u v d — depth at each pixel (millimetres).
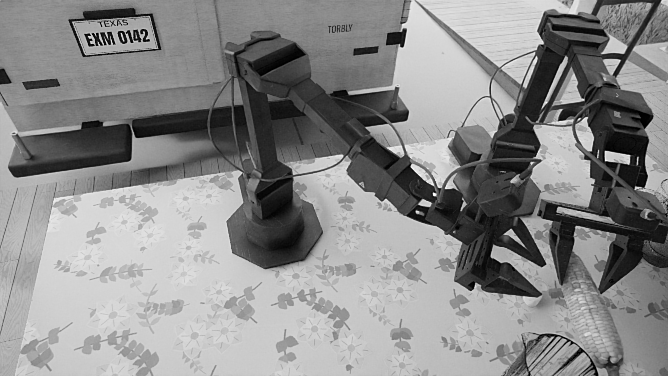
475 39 3691
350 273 909
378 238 978
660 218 447
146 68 2013
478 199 538
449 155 1193
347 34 2186
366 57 2310
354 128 623
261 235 903
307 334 810
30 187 2167
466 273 545
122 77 2011
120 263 900
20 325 1664
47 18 1756
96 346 776
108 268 890
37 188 2165
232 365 764
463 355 796
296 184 1086
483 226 565
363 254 945
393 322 835
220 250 935
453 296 882
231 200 1038
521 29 3886
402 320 839
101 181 2219
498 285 579
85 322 807
